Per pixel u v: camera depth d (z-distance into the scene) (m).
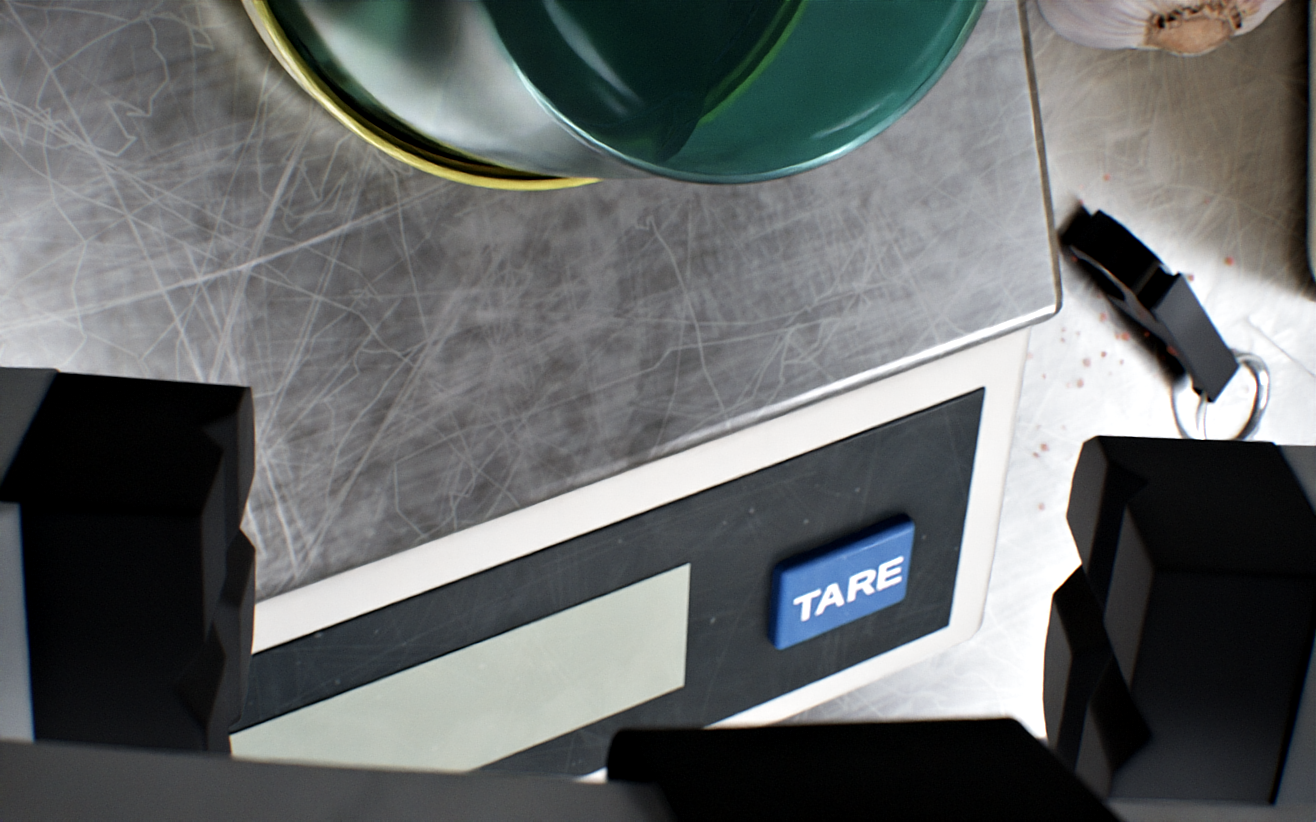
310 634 0.433
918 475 0.499
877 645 0.528
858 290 0.444
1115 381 0.591
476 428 0.413
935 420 0.490
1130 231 0.569
